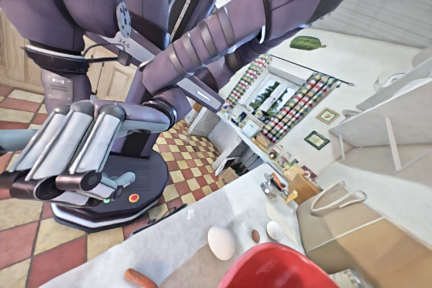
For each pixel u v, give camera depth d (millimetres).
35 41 132
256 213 349
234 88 2210
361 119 808
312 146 1496
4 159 533
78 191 67
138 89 542
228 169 1559
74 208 426
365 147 1068
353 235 278
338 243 290
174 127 2038
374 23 1121
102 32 152
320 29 1551
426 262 213
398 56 1112
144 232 153
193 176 1363
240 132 1533
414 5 863
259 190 495
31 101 824
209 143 2482
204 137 2577
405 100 488
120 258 121
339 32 1419
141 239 145
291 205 597
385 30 1106
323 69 1498
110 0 132
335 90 1404
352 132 1045
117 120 87
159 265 136
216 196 301
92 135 74
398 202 462
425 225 344
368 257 254
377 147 915
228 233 189
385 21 1054
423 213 372
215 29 159
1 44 678
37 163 60
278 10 143
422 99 437
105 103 88
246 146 1892
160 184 751
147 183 698
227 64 467
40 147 70
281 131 1643
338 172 1075
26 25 120
